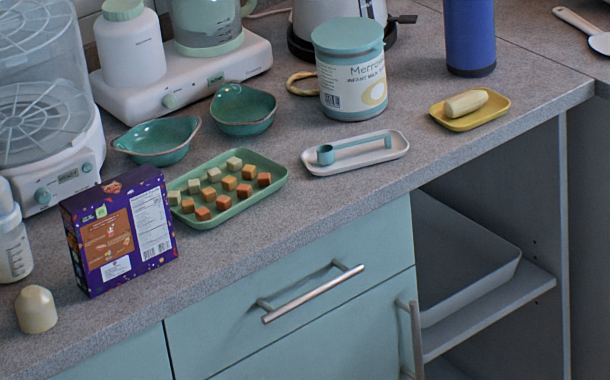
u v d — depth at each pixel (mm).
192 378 1761
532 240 2223
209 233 1745
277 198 1798
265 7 2336
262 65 2103
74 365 1639
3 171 1796
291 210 1768
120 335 1612
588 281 2234
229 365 1792
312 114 1988
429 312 2098
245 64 2082
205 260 1693
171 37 2242
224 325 1763
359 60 1905
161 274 1678
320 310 1859
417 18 2230
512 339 2381
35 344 1585
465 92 1962
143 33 1981
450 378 2553
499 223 2285
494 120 1906
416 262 2282
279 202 1789
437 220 2362
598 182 2120
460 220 2312
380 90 1947
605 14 2155
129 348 1681
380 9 2125
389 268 1913
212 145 1945
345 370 1930
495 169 2238
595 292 2228
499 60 2063
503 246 2231
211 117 2019
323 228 1752
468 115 1922
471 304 2168
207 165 1867
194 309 1723
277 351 1836
